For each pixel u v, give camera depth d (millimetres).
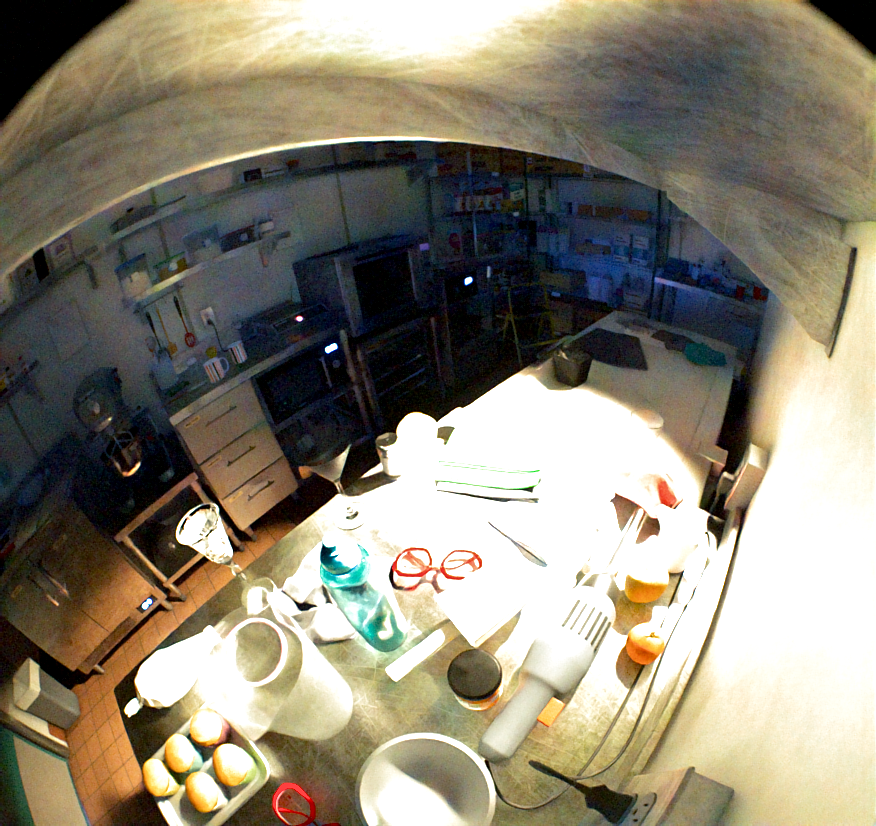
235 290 1684
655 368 1154
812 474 261
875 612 93
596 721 396
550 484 711
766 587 282
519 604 471
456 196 2253
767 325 965
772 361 709
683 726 291
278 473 1766
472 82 95
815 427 284
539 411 985
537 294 3583
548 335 2973
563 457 777
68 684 1040
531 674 395
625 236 2258
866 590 109
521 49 61
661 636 424
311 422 2387
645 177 295
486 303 2553
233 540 1729
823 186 112
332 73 65
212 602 563
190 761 312
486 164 2118
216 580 1663
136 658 1273
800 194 174
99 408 946
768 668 190
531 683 390
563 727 397
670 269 2315
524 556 603
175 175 56
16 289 524
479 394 2764
